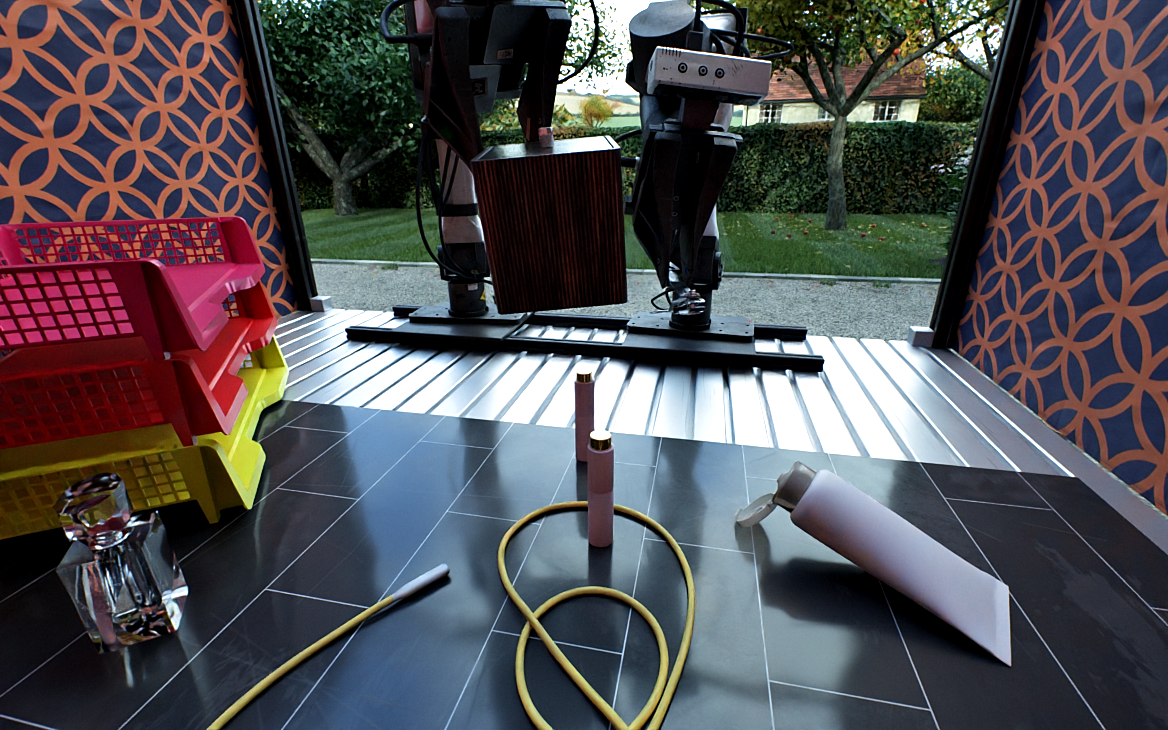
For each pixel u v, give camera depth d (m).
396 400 0.664
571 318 0.949
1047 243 0.621
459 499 0.466
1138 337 0.483
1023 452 0.538
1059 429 0.578
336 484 0.489
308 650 0.317
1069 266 0.581
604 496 0.389
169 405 0.390
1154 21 0.491
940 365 0.782
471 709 0.287
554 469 0.511
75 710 0.287
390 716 0.283
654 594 0.362
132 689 0.299
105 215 0.713
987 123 0.720
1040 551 0.400
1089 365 0.541
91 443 0.518
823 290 4.305
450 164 0.739
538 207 0.360
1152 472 0.458
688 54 0.381
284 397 0.674
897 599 0.357
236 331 0.627
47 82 0.641
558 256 0.376
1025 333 0.650
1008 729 0.275
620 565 0.389
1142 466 0.469
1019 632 0.332
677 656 0.317
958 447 0.548
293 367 0.777
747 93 0.391
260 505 0.459
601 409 0.636
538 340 0.821
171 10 0.779
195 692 0.297
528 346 0.830
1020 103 0.697
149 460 0.488
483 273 0.885
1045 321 0.614
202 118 0.839
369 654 0.319
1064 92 0.611
